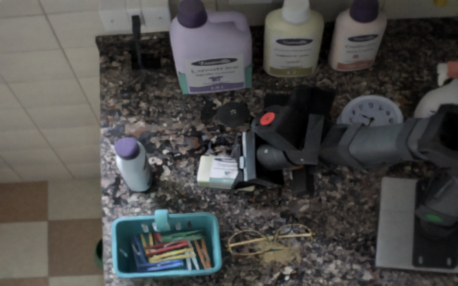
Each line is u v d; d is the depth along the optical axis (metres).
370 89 1.511
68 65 1.637
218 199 1.420
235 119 1.476
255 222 1.401
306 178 1.334
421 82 1.516
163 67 1.534
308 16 1.327
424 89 1.509
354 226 1.394
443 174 1.433
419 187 1.393
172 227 1.369
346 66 1.504
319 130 1.218
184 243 1.360
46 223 2.336
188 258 1.359
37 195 2.375
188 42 1.316
